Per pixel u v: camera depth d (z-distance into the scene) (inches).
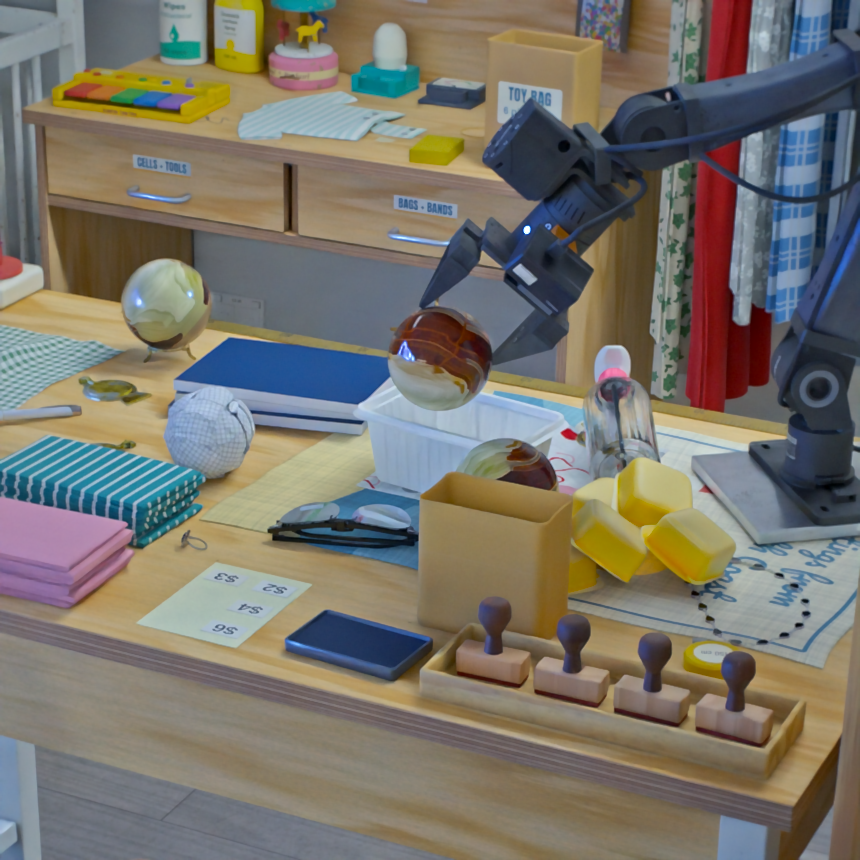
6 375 103.46
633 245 155.59
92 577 84.46
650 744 74.93
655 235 159.13
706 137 82.56
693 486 93.81
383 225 150.75
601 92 160.37
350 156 149.27
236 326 109.40
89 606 83.76
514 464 85.34
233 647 81.07
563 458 96.02
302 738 81.59
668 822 76.29
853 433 91.19
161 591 84.90
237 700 82.20
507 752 76.26
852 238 87.60
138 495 88.12
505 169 85.62
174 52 168.83
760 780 73.65
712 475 93.37
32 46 168.19
